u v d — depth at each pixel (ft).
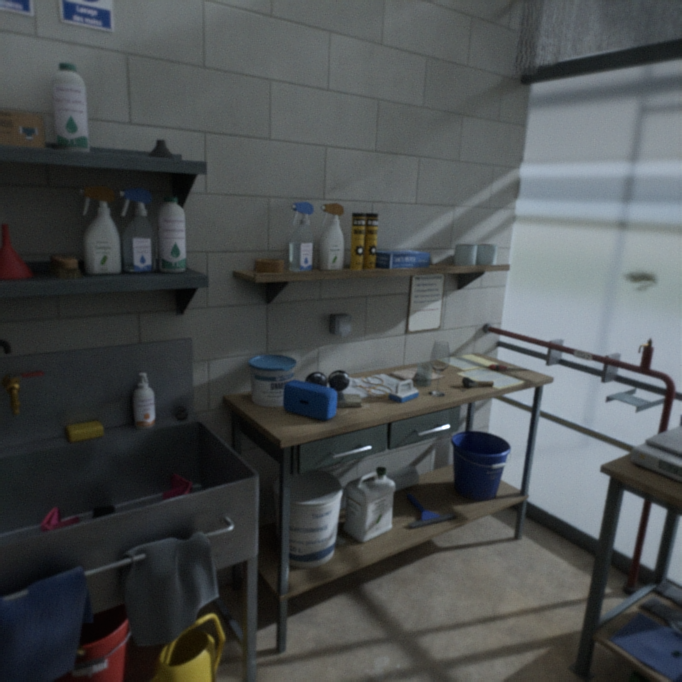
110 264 5.647
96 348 6.220
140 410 6.438
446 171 8.665
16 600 4.257
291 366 6.916
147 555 4.801
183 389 6.929
